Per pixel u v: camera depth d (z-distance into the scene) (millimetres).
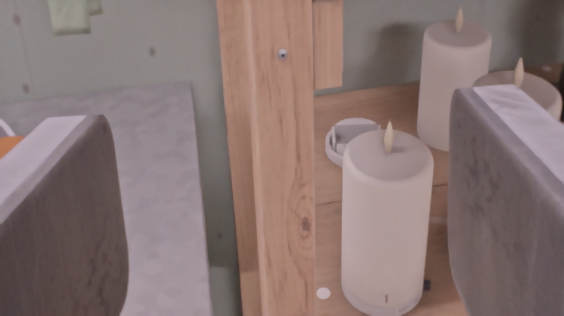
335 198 713
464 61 716
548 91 556
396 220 528
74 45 817
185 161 707
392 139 532
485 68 735
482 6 883
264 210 437
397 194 516
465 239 76
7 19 788
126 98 818
